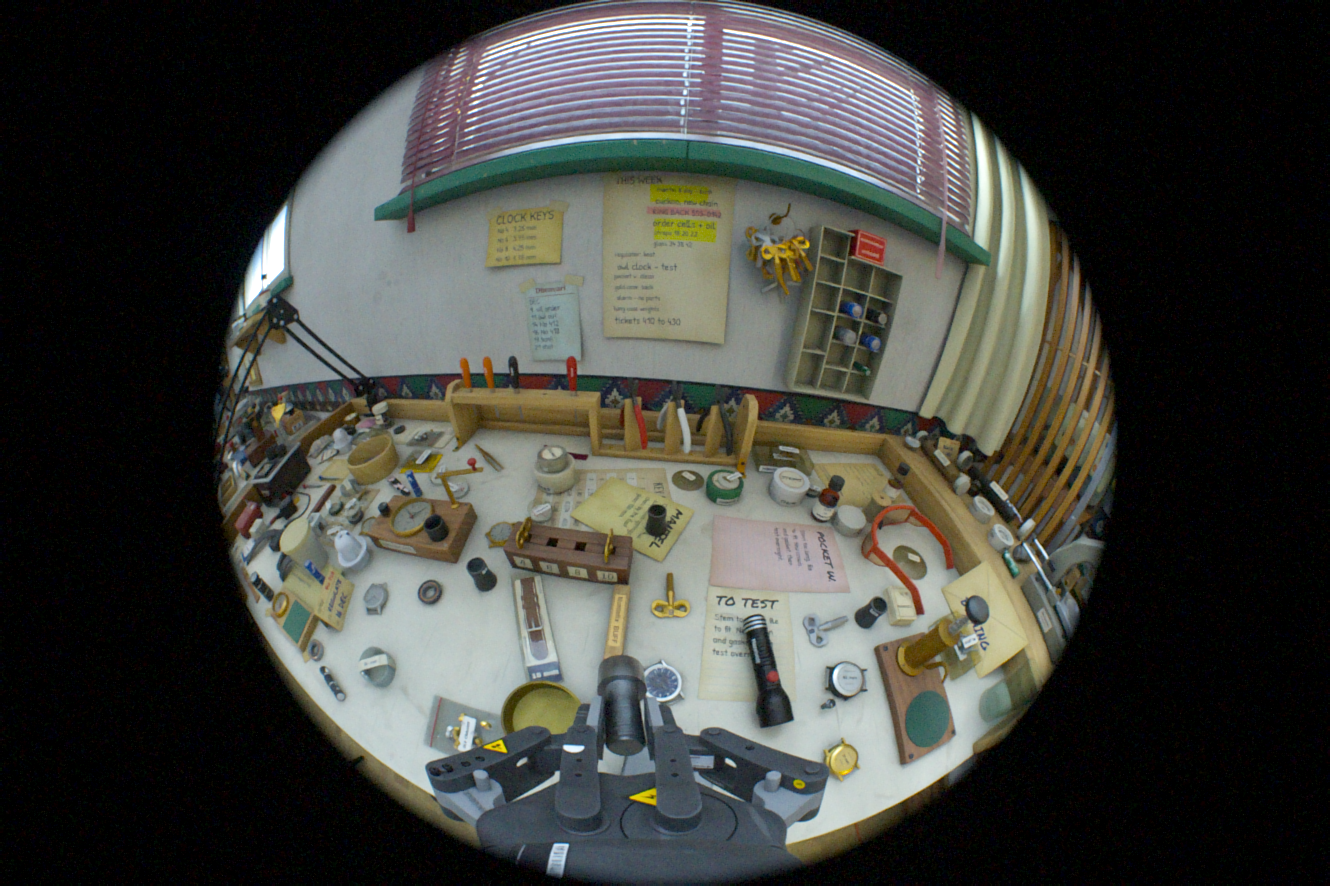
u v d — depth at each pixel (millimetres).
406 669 179
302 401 616
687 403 584
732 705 208
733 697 214
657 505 386
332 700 97
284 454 298
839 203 352
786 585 326
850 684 201
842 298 443
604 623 279
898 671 200
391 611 228
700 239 416
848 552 367
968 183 223
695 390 568
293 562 207
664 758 64
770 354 519
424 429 537
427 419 599
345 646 163
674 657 252
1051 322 330
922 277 394
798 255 365
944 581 300
